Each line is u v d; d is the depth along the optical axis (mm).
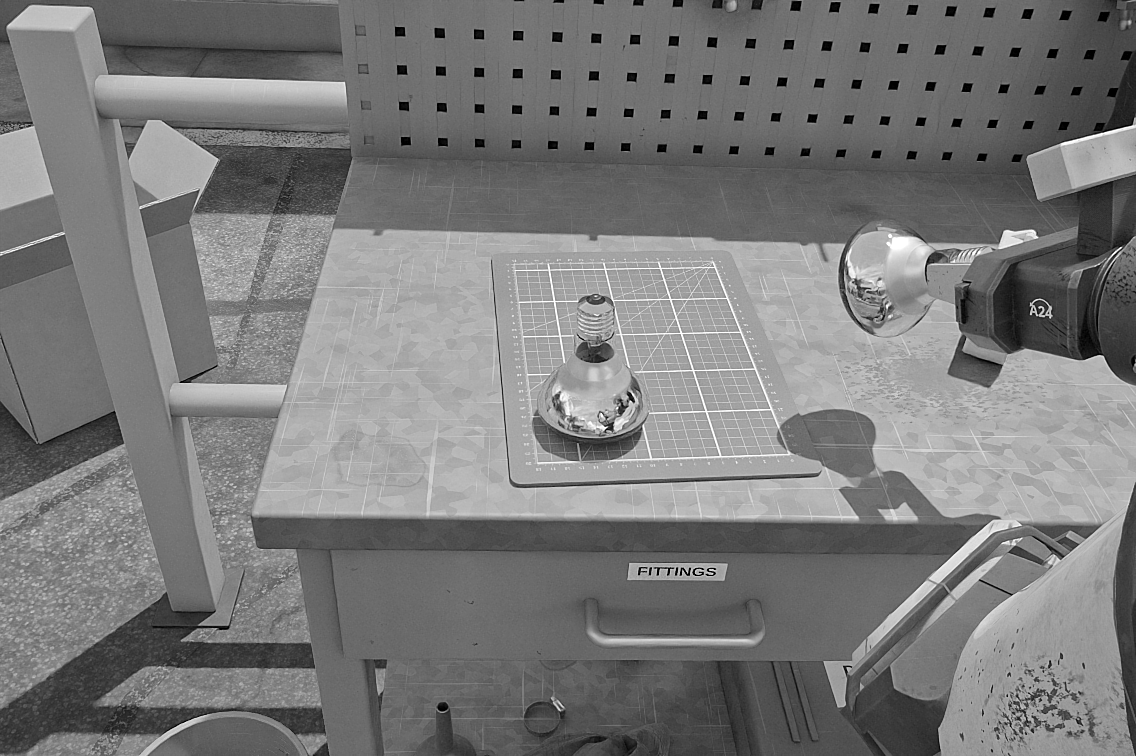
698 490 717
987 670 258
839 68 1045
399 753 1170
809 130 1085
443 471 721
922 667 289
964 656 280
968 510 714
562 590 754
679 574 746
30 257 1735
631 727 1209
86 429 2016
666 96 1058
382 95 1048
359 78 1037
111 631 1644
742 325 871
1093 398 819
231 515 1851
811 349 854
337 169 2901
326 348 826
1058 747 223
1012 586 299
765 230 1005
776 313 893
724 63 1038
